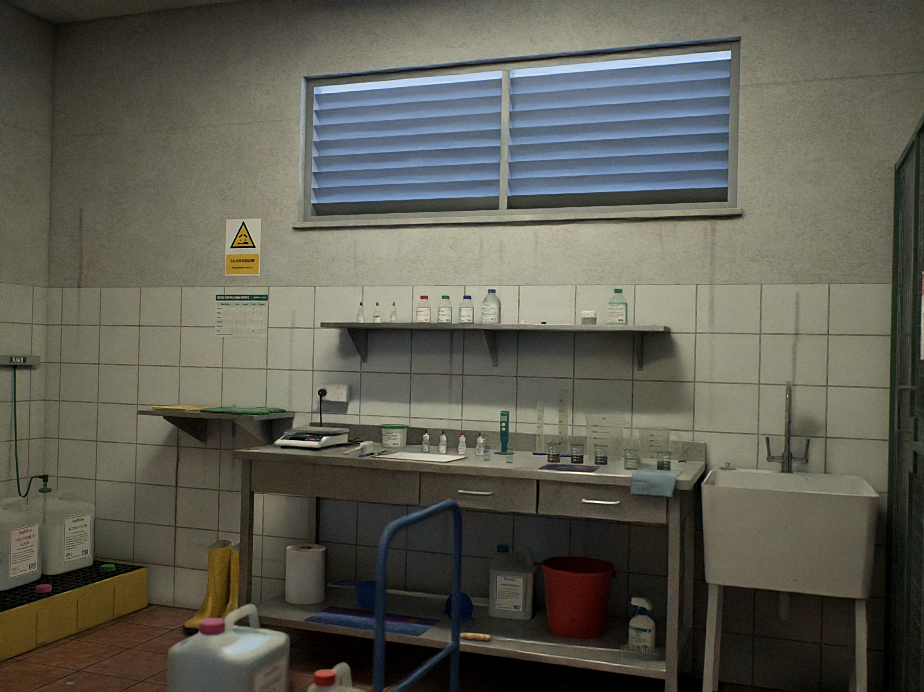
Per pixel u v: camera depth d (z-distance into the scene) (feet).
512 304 13.054
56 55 15.915
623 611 12.462
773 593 11.813
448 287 13.388
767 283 11.891
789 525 9.931
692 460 12.111
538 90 13.341
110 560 15.376
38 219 15.685
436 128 13.843
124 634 13.411
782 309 11.823
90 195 15.624
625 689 11.646
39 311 15.747
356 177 14.235
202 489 14.778
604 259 12.617
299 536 14.167
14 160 15.170
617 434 12.522
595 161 12.911
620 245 12.545
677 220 12.290
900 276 11.027
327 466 11.735
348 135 14.360
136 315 15.265
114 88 15.484
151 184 15.200
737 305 12.012
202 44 14.896
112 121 15.488
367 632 11.483
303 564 12.627
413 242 13.587
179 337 14.968
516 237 13.049
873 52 11.500
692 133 12.613
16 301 15.270
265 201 14.455
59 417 15.783
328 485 11.726
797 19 11.810
